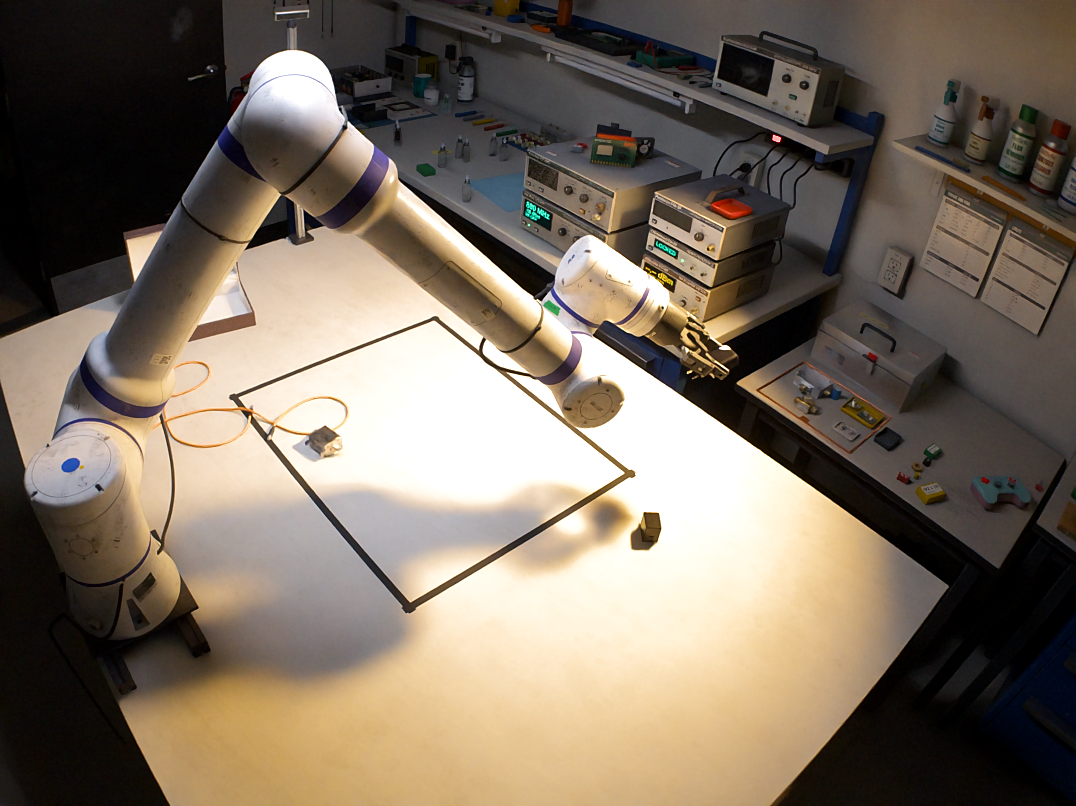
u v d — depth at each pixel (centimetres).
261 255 205.7
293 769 95.6
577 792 97.6
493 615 120.8
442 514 137.1
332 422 153.7
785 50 184.4
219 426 149.3
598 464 151.2
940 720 187.9
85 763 158.7
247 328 177.2
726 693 112.1
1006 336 183.4
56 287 297.7
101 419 102.7
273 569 123.1
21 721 163.2
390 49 326.6
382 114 288.9
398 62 324.5
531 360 107.8
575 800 96.6
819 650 119.3
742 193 188.0
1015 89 156.2
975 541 151.8
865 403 186.8
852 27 184.9
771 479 152.0
